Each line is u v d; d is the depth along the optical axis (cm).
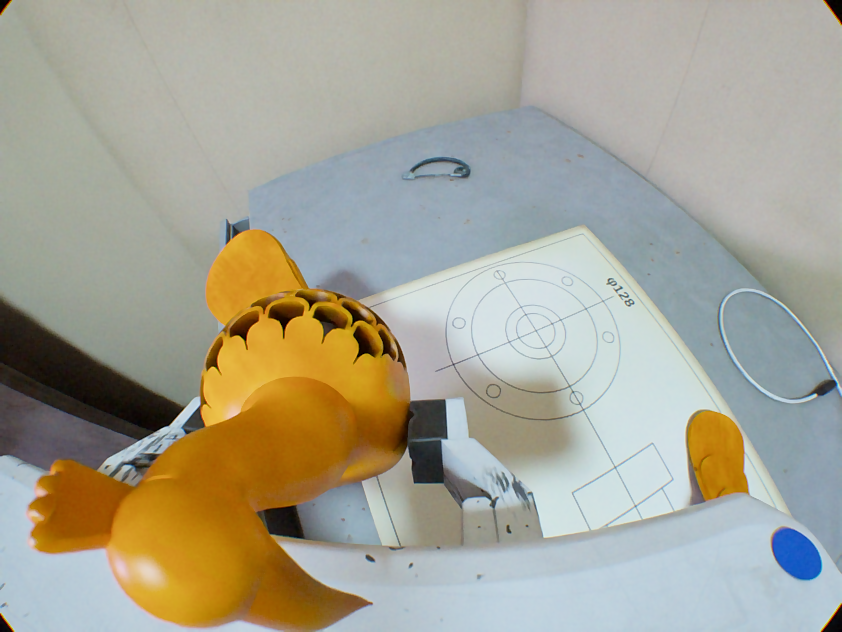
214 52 31.5
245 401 5.6
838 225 16.7
